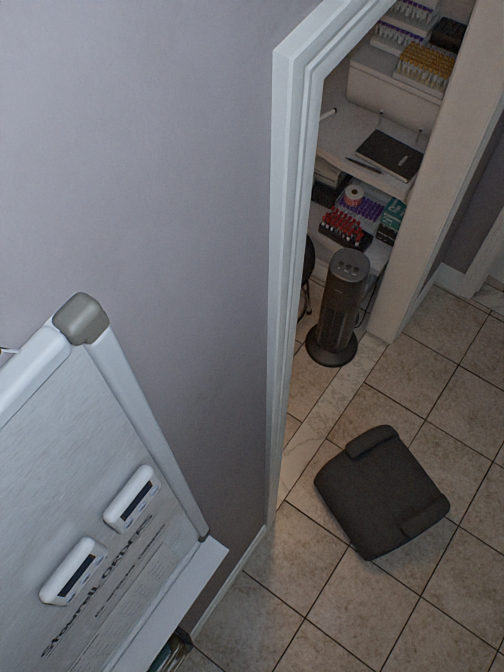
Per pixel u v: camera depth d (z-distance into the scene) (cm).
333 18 44.4
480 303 278.6
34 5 24.5
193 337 59.4
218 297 59.4
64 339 36.0
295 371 264.5
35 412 39.0
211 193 46.3
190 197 43.9
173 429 69.6
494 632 216.5
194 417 74.1
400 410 255.4
